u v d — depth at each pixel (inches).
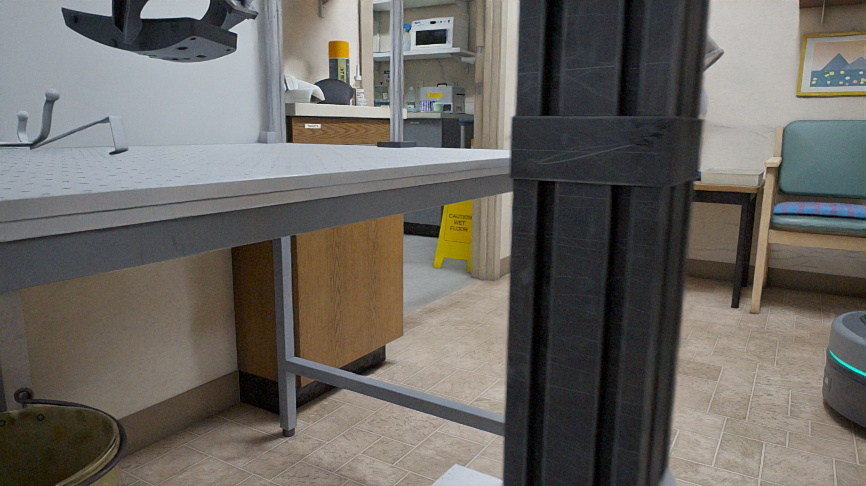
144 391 60.03
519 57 9.49
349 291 70.50
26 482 48.30
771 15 117.99
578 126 9.09
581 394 9.79
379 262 75.03
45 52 40.77
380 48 201.33
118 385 57.59
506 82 123.51
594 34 8.81
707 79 125.48
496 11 117.89
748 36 120.52
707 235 130.15
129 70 45.80
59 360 52.62
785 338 94.11
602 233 9.20
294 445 61.20
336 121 65.43
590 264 9.38
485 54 119.87
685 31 8.84
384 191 25.91
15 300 49.05
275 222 20.81
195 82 50.70
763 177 123.01
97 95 43.99
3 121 39.11
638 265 8.98
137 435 59.70
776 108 119.98
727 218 127.62
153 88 47.59
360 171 23.72
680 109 9.04
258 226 20.19
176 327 62.42
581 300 9.55
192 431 63.80
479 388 75.00
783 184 117.10
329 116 63.77
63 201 14.43
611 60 8.74
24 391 48.21
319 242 65.14
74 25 23.85
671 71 8.33
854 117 113.74
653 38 8.39
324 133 64.00
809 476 56.61
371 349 75.52
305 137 61.64
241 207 19.00
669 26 8.26
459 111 176.86
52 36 41.03
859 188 110.88
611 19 8.65
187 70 49.94
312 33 74.72
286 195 20.57
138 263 16.69
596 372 9.60
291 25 71.62
